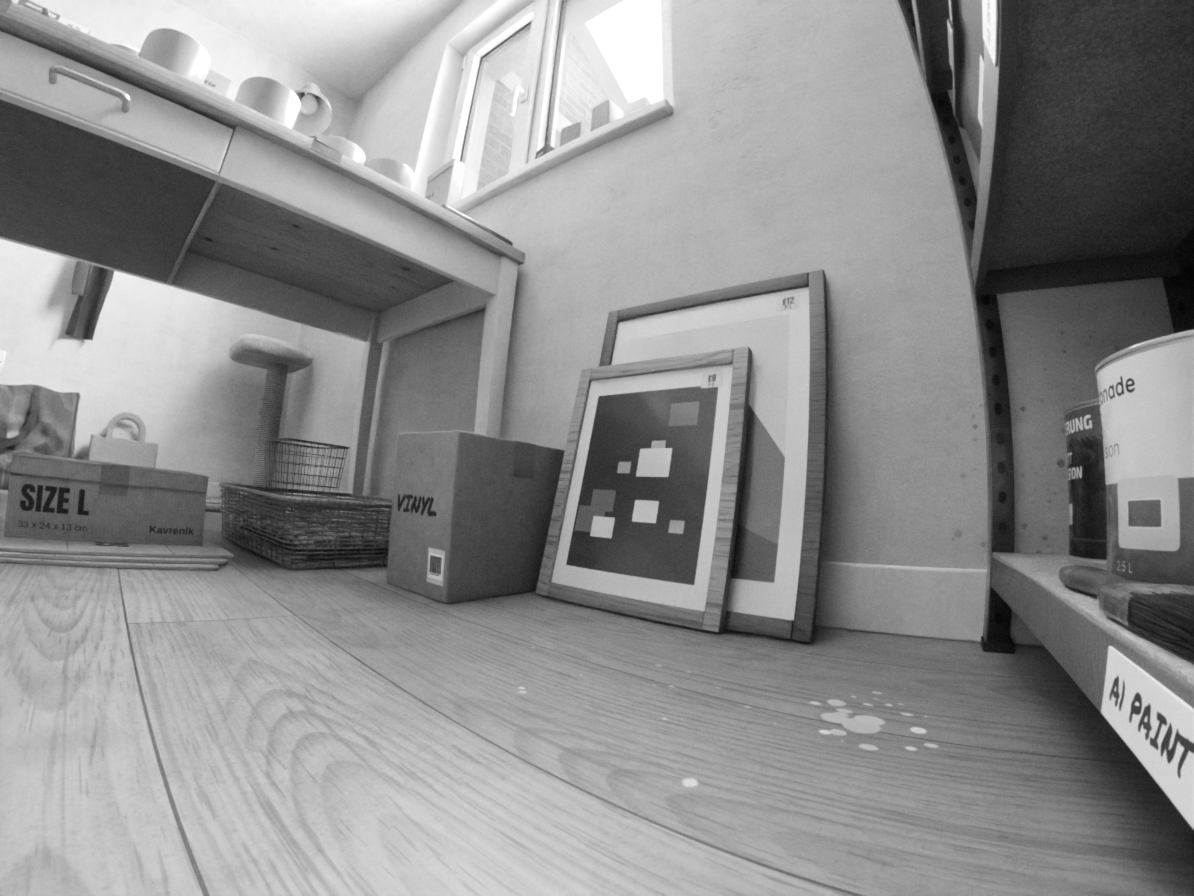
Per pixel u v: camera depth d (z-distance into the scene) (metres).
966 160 0.564
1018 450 0.514
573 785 0.248
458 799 0.224
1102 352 0.456
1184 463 0.181
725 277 0.829
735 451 0.673
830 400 0.688
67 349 1.405
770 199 0.792
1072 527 0.363
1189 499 0.176
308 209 0.748
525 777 0.253
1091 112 0.258
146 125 0.529
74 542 0.571
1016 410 0.521
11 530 0.504
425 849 0.180
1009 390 0.530
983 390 0.525
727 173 0.853
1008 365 0.534
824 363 0.653
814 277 0.706
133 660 0.303
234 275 1.162
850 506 0.647
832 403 0.685
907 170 0.643
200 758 0.209
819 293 0.693
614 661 0.482
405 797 0.218
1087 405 0.346
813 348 0.671
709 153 0.885
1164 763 0.084
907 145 0.645
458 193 1.505
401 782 0.232
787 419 0.668
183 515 0.734
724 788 0.245
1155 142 0.257
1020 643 0.464
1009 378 0.531
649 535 0.716
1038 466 0.495
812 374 0.660
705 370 0.760
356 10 1.814
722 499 0.659
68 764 0.163
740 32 0.872
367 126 2.185
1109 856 0.127
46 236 0.734
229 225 0.950
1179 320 0.379
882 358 0.646
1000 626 0.476
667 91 1.098
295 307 1.307
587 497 0.813
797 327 0.706
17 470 0.515
